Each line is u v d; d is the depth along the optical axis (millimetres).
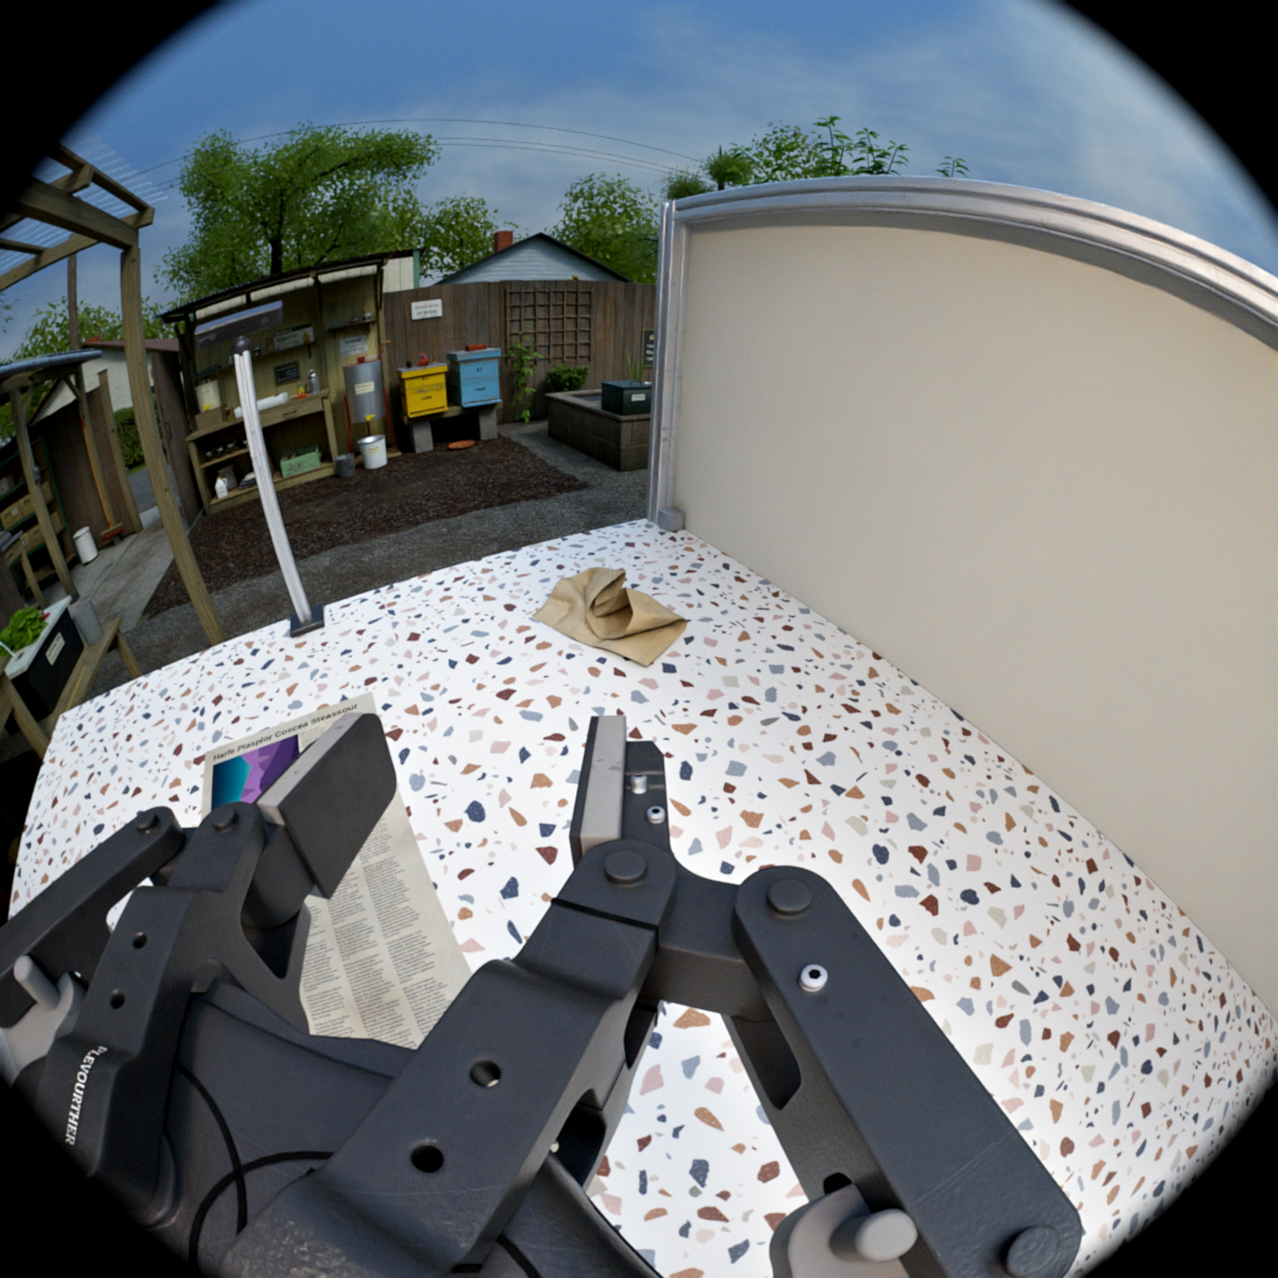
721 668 618
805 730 535
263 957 51
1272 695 172
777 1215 153
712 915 52
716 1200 169
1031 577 423
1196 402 190
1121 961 249
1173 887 279
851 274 461
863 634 666
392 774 101
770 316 596
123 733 428
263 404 3357
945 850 399
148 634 1950
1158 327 191
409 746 489
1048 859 370
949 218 319
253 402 443
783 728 537
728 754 505
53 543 1881
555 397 4464
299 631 630
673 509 944
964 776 473
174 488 4646
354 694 546
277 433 3955
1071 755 416
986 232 295
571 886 52
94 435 2479
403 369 4082
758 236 541
